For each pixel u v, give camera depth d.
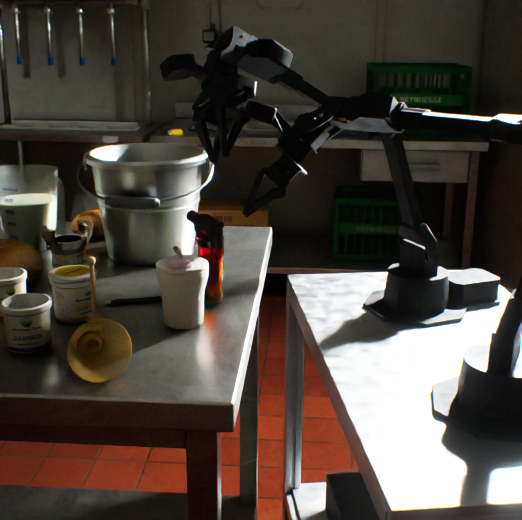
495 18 3.495
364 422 1.147
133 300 1.198
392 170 1.504
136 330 1.096
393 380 1.282
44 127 3.613
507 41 3.264
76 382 0.937
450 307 1.588
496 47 3.460
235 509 1.773
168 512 1.760
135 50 3.876
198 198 1.414
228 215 3.632
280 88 3.884
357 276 1.802
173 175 1.329
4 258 1.206
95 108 3.975
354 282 1.761
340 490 1.763
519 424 1.128
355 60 3.820
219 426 0.900
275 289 3.817
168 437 0.958
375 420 1.153
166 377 0.953
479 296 1.615
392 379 1.286
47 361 0.994
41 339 1.018
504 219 3.230
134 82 3.923
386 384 1.268
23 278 1.125
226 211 3.625
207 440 0.947
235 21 3.803
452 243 4.062
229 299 1.221
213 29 3.471
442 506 0.950
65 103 3.977
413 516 0.947
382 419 1.156
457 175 3.322
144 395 0.907
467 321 1.538
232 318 1.143
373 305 1.594
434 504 0.954
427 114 1.119
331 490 1.772
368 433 1.117
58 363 0.989
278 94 3.893
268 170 1.155
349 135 3.390
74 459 2.329
